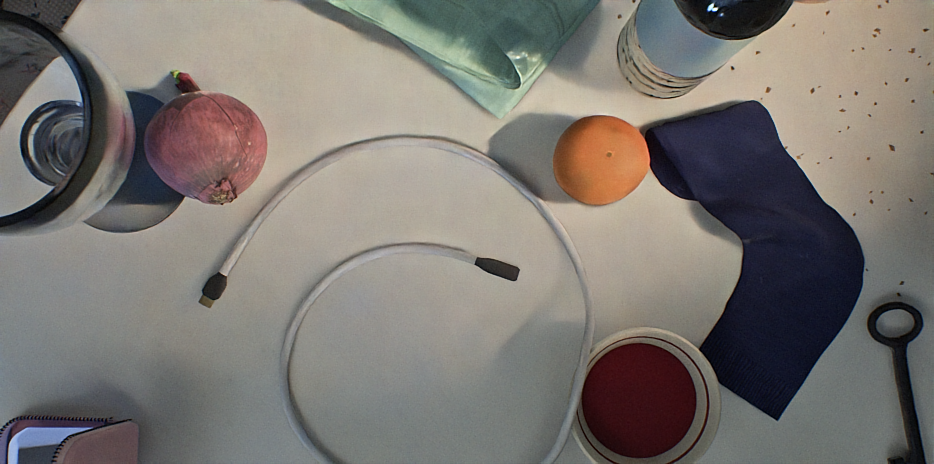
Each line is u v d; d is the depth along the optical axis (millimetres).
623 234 567
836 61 571
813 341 562
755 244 563
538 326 565
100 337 564
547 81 570
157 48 571
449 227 567
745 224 547
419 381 563
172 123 497
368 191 568
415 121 569
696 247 567
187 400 563
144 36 571
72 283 565
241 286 565
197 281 565
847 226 564
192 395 563
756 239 559
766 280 561
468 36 559
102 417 562
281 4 572
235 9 572
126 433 533
